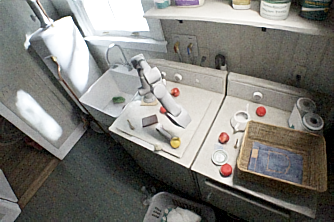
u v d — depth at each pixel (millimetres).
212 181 1016
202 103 1279
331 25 579
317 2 572
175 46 1294
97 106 1941
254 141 1001
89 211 1837
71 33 1563
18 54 1609
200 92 1384
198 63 1388
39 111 1970
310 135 813
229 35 1071
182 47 1338
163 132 1148
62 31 1471
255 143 989
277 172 854
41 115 2003
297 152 914
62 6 1691
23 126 1820
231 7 824
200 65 1278
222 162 988
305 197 765
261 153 940
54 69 1658
